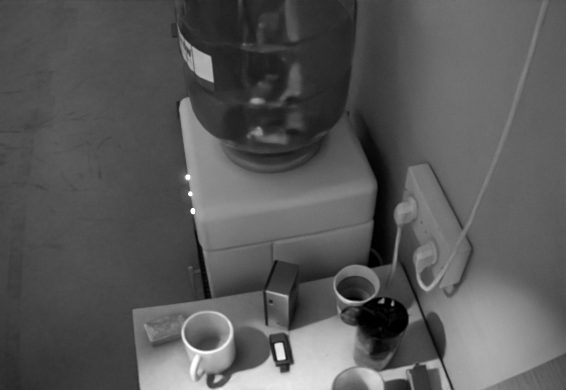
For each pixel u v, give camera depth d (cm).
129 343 171.3
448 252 76.7
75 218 213.4
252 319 99.0
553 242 56.1
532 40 51.6
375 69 111.6
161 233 207.8
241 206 96.6
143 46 300.8
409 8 90.7
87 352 167.8
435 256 80.2
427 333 94.0
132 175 230.9
